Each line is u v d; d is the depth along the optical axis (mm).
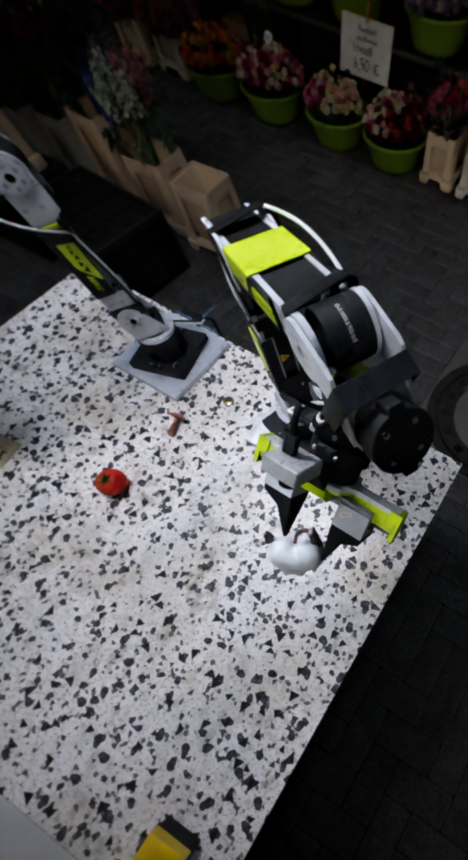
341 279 286
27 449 803
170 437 830
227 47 2447
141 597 703
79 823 577
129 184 2068
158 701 642
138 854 526
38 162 1808
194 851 571
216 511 772
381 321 286
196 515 767
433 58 2175
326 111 2268
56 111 2051
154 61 2777
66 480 782
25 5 1496
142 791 595
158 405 859
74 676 650
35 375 874
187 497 780
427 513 792
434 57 2162
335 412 285
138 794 593
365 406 293
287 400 279
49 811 580
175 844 540
